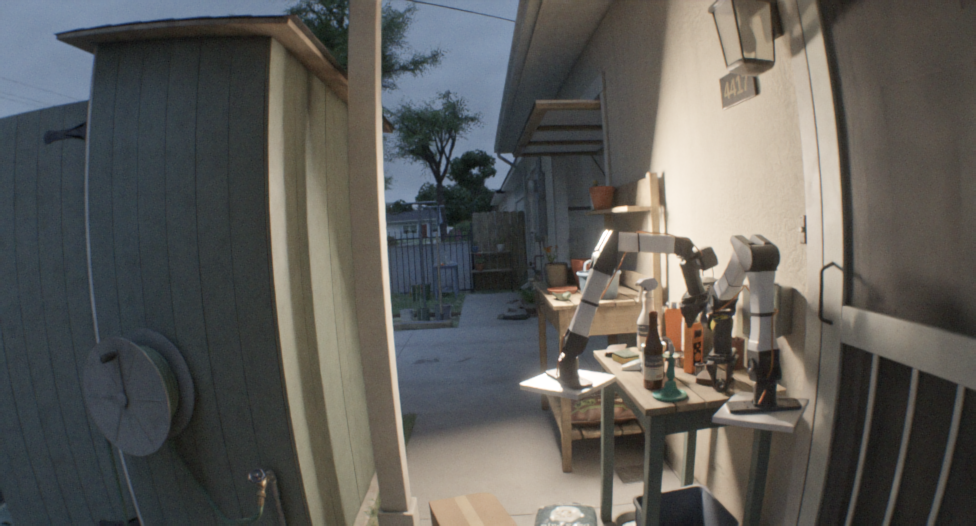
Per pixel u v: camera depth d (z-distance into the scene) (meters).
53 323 1.437
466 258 10.769
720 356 1.455
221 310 1.513
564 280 3.087
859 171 1.024
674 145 2.304
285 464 1.569
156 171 1.456
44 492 1.400
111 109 1.420
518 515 2.206
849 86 1.005
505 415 3.516
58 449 1.443
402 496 1.987
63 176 1.421
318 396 1.859
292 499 1.582
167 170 1.458
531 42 3.781
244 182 1.478
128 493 1.582
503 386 4.183
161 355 1.451
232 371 1.533
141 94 1.424
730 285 1.371
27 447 1.372
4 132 1.266
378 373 1.934
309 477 1.646
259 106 1.457
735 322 1.807
